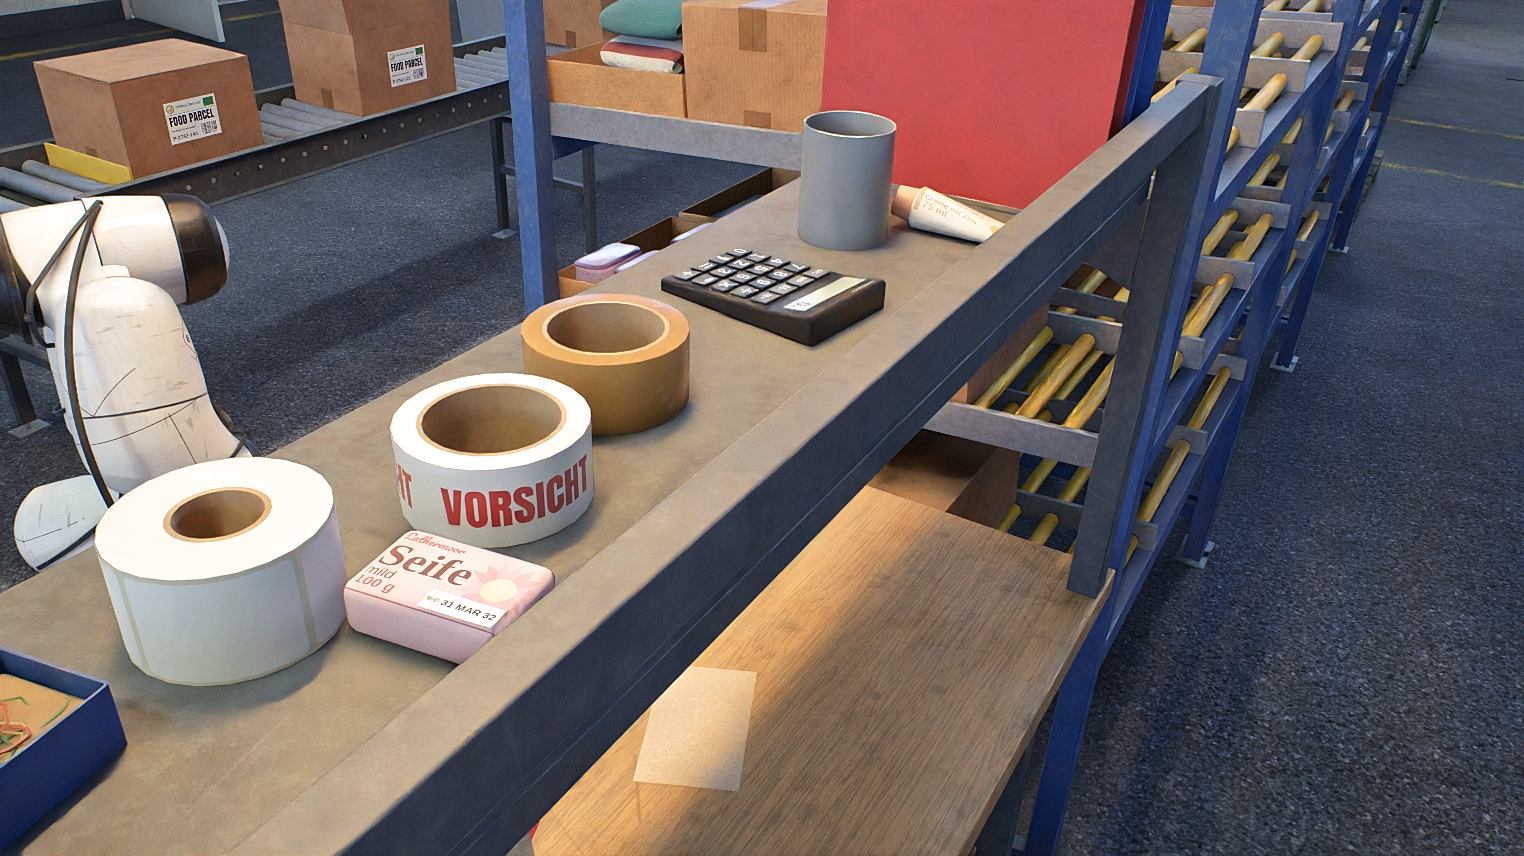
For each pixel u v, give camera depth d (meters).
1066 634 1.444
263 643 0.532
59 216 1.040
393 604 0.545
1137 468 1.619
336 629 0.567
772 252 1.014
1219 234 2.508
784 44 1.689
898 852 1.149
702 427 0.751
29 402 3.379
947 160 1.132
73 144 3.098
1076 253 1.051
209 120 3.165
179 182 3.068
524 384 0.686
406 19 3.654
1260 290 2.707
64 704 0.484
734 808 1.187
